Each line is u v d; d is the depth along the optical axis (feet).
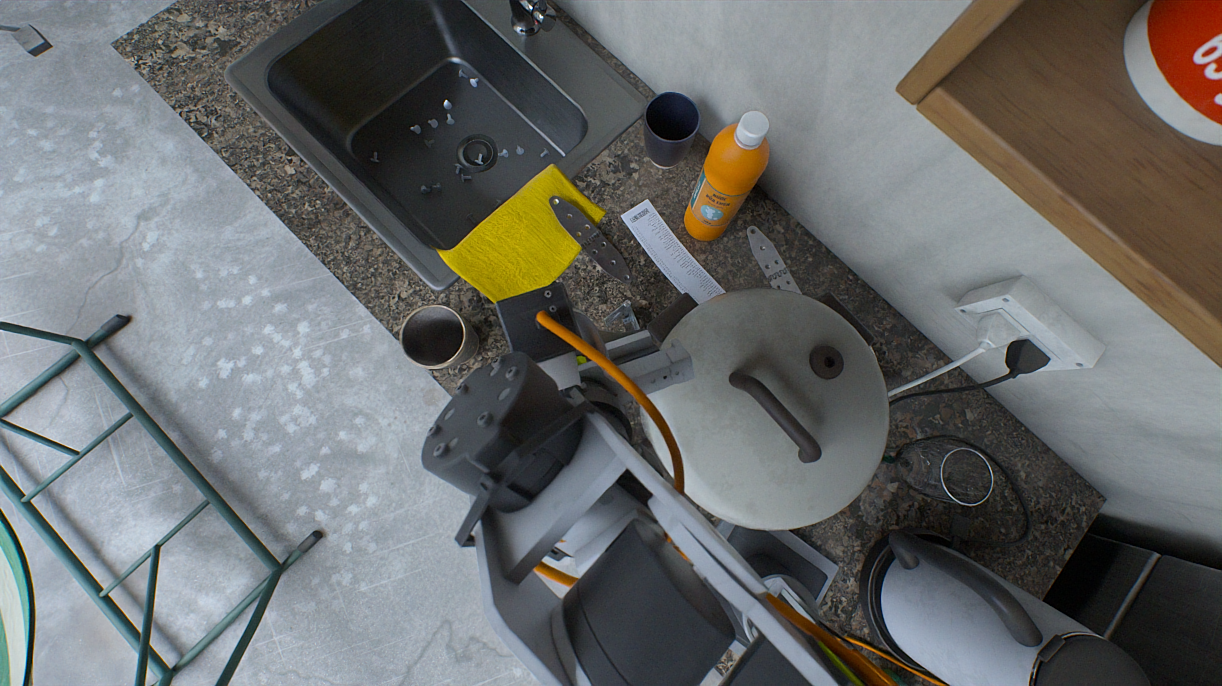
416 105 2.734
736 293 1.366
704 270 2.065
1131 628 1.667
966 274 1.643
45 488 4.125
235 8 2.159
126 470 4.200
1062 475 2.005
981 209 1.406
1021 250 1.410
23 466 4.146
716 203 1.694
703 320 1.312
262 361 4.471
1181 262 0.474
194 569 4.085
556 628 0.457
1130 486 1.836
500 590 0.446
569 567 4.308
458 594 4.197
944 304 1.845
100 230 4.604
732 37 1.625
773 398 1.121
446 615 4.157
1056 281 1.401
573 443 0.554
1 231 4.533
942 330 1.976
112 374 4.227
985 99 0.496
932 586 1.575
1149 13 0.502
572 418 0.505
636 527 0.502
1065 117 0.499
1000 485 1.976
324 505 4.261
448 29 2.602
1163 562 1.741
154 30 2.107
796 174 1.920
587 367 0.884
